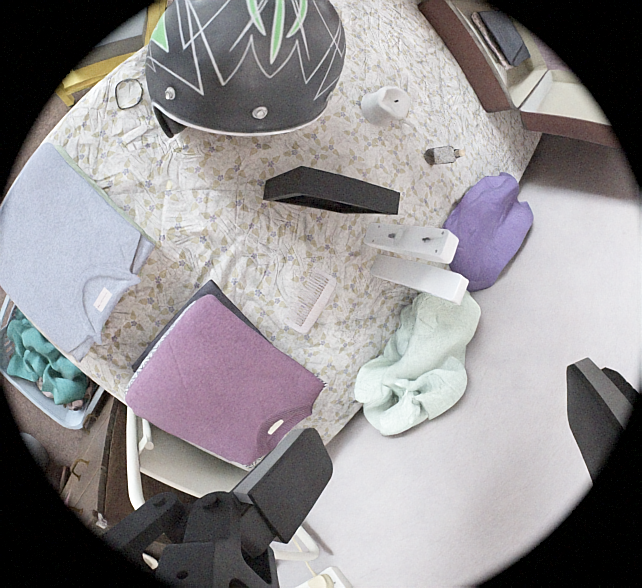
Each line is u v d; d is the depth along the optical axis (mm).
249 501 60
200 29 163
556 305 529
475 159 677
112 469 413
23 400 672
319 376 599
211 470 552
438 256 403
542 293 577
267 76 207
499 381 530
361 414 716
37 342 517
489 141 698
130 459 345
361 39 464
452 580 280
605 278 451
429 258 441
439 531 382
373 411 649
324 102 286
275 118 253
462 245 639
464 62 564
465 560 301
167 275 427
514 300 629
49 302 296
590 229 548
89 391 659
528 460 372
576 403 51
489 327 636
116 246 336
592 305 451
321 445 92
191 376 395
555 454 339
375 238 541
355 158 525
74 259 310
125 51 512
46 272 288
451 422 545
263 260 495
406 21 493
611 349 363
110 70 526
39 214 263
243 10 159
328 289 552
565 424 361
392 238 499
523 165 808
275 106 238
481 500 379
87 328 336
